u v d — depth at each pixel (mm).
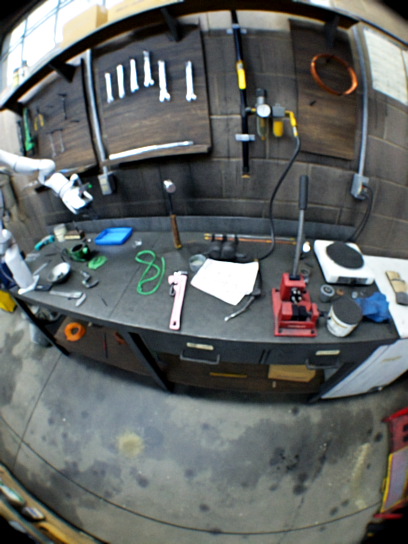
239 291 695
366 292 630
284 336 549
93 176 980
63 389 1180
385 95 389
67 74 527
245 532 361
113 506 496
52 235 1311
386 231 823
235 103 654
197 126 734
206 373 1120
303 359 602
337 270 660
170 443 933
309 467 675
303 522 326
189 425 1033
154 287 767
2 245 619
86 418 1020
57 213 1199
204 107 673
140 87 630
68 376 1281
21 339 1532
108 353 1248
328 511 332
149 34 433
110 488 615
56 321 1699
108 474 702
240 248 925
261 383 1030
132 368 1161
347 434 771
